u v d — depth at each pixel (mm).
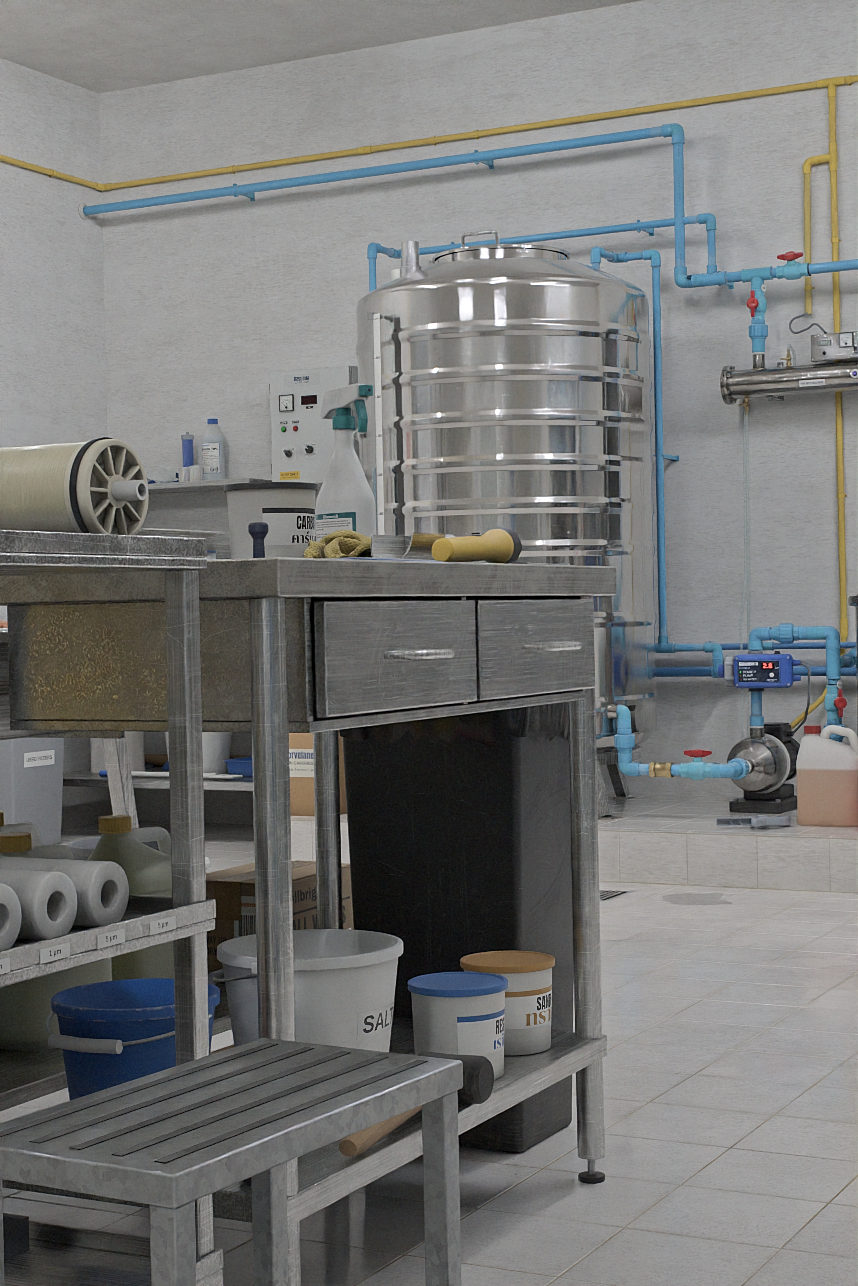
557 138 6994
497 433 6032
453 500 6067
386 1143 2239
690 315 6784
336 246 7412
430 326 6084
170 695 1927
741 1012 3908
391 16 6955
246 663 2123
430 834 2960
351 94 7368
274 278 7539
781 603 6661
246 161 7583
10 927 1765
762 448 6678
